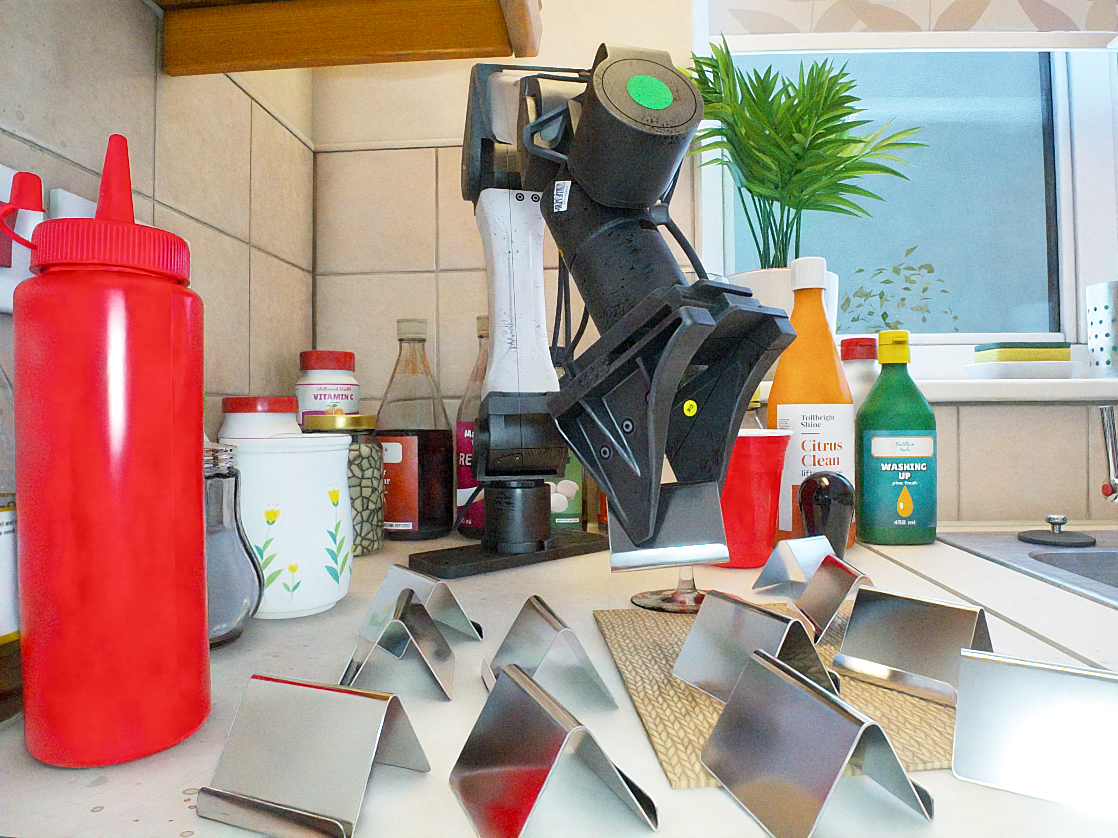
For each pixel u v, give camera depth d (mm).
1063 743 234
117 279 259
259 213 713
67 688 251
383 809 233
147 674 263
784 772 223
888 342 700
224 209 646
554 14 837
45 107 429
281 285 762
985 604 472
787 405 654
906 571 576
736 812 230
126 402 259
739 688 259
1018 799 231
